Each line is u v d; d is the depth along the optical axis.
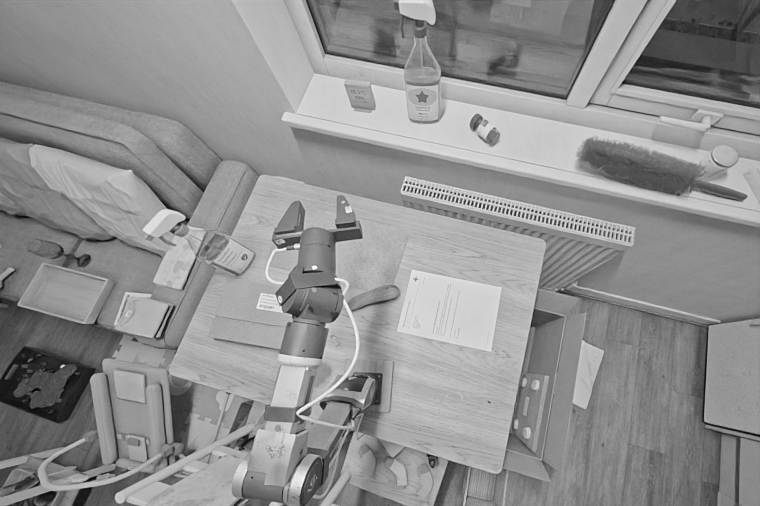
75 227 1.121
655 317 1.543
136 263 1.199
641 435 1.409
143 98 0.963
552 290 1.423
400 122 0.820
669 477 1.363
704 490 1.347
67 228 1.133
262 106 0.847
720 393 1.330
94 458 1.443
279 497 0.331
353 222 0.448
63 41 0.809
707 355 1.446
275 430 0.339
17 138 0.950
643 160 0.689
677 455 1.384
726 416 1.278
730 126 0.714
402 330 0.807
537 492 1.361
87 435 1.193
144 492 0.648
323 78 0.865
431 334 0.802
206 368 0.797
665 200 0.743
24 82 1.063
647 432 1.411
